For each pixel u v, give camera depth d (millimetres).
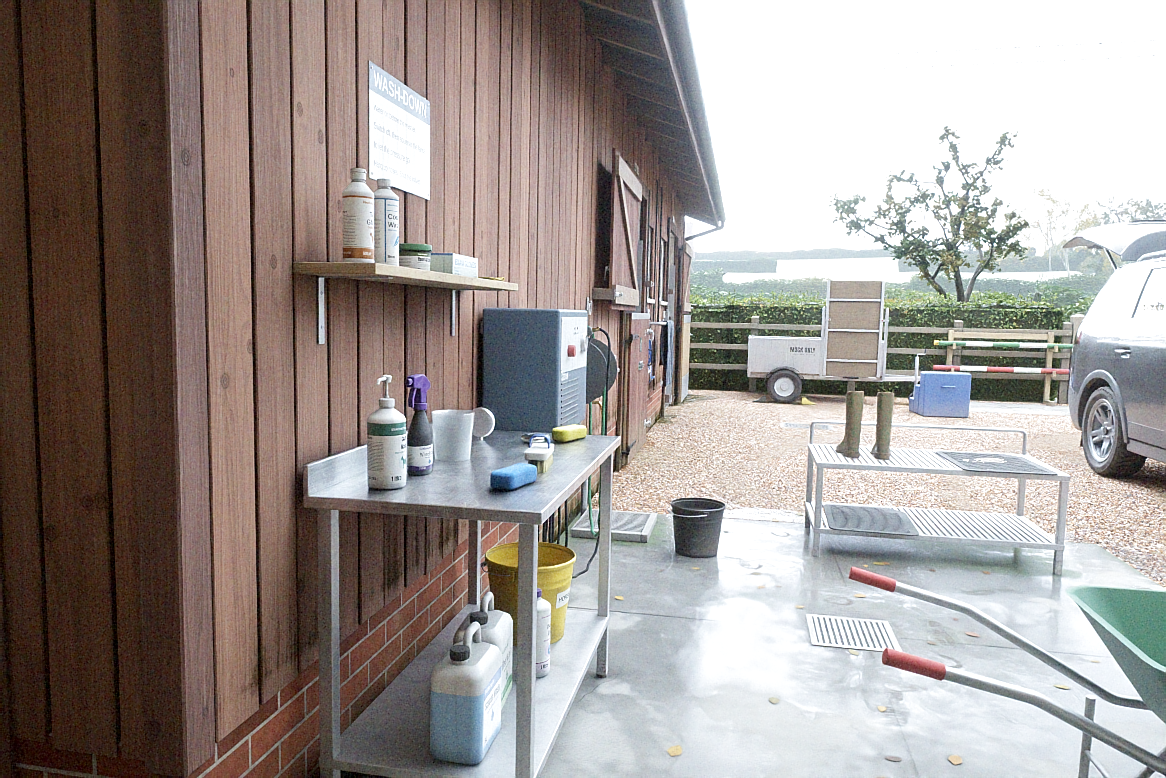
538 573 2542
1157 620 2153
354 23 2047
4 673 1576
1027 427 10059
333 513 1878
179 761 1507
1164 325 6019
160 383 1443
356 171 1866
